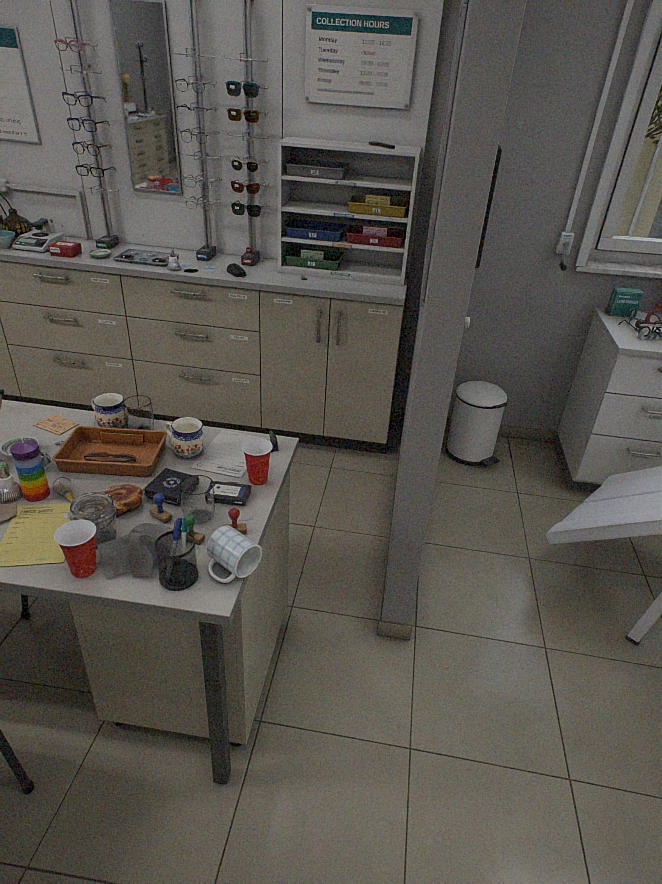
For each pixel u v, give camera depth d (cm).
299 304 268.8
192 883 148.7
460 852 157.6
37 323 294.7
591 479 282.5
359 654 206.2
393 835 159.8
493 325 301.4
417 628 217.0
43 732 178.1
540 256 280.8
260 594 162.5
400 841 158.8
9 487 147.8
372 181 258.0
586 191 264.0
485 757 178.8
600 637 218.9
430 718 188.0
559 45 239.0
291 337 277.9
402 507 182.4
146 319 284.5
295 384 290.8
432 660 205.9
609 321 271.3
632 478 246.5
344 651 206.9
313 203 275.2
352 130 262.2
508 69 120.5
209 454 170.2
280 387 293.0
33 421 180.0
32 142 285.2
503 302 294.6
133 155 280.5
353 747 178.8
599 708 194.8
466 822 163.6
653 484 228.6
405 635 211.1
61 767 170.0
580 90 245.5
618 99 245.3
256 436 179.6
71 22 252.1
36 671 194.6
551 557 252.7
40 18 259.0
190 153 277.4
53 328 294.8
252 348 284.0
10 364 310.0
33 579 128.0
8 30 262.6
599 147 254.8
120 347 294.7
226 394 299.8
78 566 126.4
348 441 310.8
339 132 263.4
